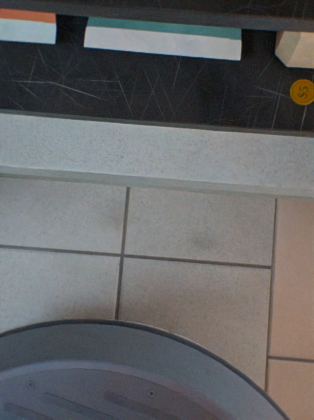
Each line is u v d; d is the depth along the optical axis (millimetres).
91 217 1151
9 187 1157
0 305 1133
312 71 767
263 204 1152
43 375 823
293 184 1055
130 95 764
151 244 1145
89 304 1133
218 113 761
